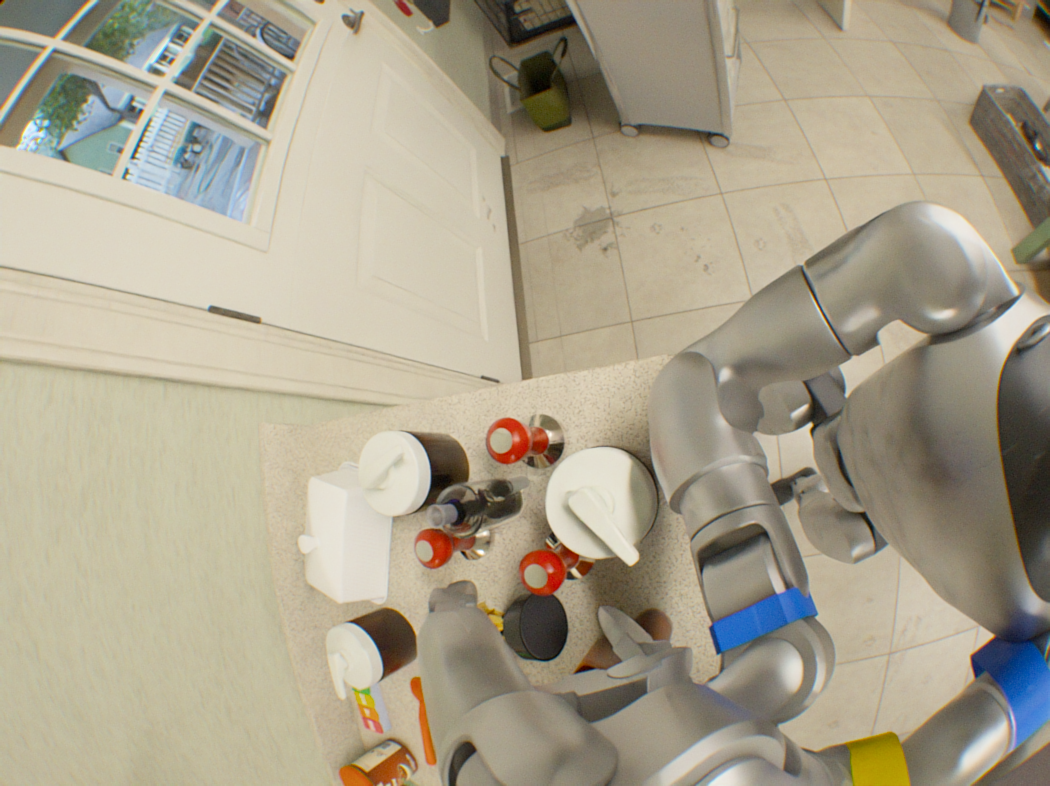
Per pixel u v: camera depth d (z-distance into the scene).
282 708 0.464
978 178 0.717
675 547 0.382
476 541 0.453
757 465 0.223
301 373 0.622
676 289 1.260
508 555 0.458
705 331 1.216
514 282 1.500
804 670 0.139
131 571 0.323
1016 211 0.635
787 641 0.150
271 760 0.405
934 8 0.566
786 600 0.159
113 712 0.222
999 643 0.111
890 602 0.887
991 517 0.114
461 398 0.496
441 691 0.138
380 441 0.422
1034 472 0.088
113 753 0.189
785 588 0.165
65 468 0.263
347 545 0.463
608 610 0.255
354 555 0.473
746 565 0.181
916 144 0.844
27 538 0.194
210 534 0.446
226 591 0.447
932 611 0.804
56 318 0.247
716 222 1.206
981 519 0.121
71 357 0.269
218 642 0.410
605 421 0.421
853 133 0.967
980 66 0.536
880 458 0.220
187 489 0.426
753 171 1.148
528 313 1.478
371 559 0.497
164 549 0.376
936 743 0.091
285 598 0.519
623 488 0.314
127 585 0.312
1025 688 0.063
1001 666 0.092
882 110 0.893
